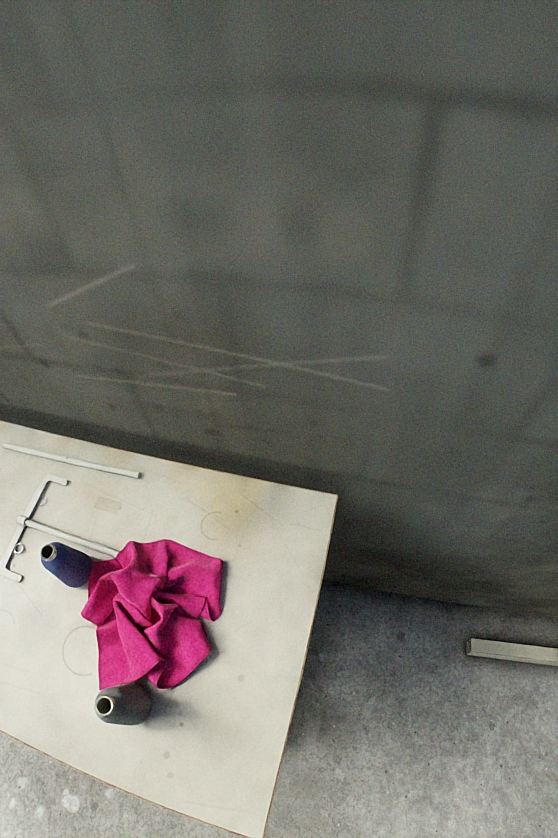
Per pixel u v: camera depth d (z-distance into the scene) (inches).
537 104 9.11
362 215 13.61
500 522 29.32
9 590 26.06
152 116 12.21
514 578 38.82
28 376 29.36
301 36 9.40
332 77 10.13
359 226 14.00
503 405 19.26
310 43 9.50
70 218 16.53
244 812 18.16
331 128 11.41
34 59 11.06
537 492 24.71
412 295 15.77
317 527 27.83
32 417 35.57
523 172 10.70
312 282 16.58
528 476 23.54
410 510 31.16
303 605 24.87
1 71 11.52
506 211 11.89
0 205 16.56
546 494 24.63
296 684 22.12
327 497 29.06
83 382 27.88
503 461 22.98
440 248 13.77
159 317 20.58
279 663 22.91
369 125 11.03
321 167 12.56
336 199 13.38
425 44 8.81
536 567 35.17
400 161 11.69
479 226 12.63
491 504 27.42
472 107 9.73
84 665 23.12
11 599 25.67
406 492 28.95
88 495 30.28
